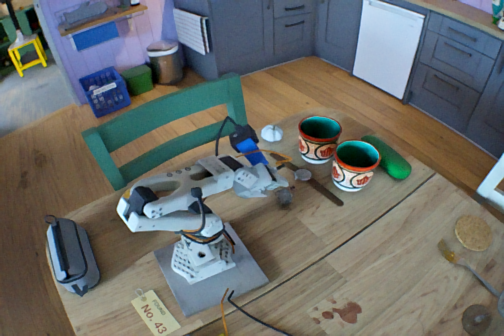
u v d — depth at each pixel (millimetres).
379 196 635
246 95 2249
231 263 514
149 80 2308
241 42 2150
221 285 501
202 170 430
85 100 2327
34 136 2070
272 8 2053
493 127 1556
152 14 2137
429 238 549
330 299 481
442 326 416
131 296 495
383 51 1995
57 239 498
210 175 435
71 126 2115
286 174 694
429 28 1571
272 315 467
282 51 2420
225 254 526
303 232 583
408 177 668
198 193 383
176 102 703
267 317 465
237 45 2151
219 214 624
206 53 2191
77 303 479
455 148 1771
